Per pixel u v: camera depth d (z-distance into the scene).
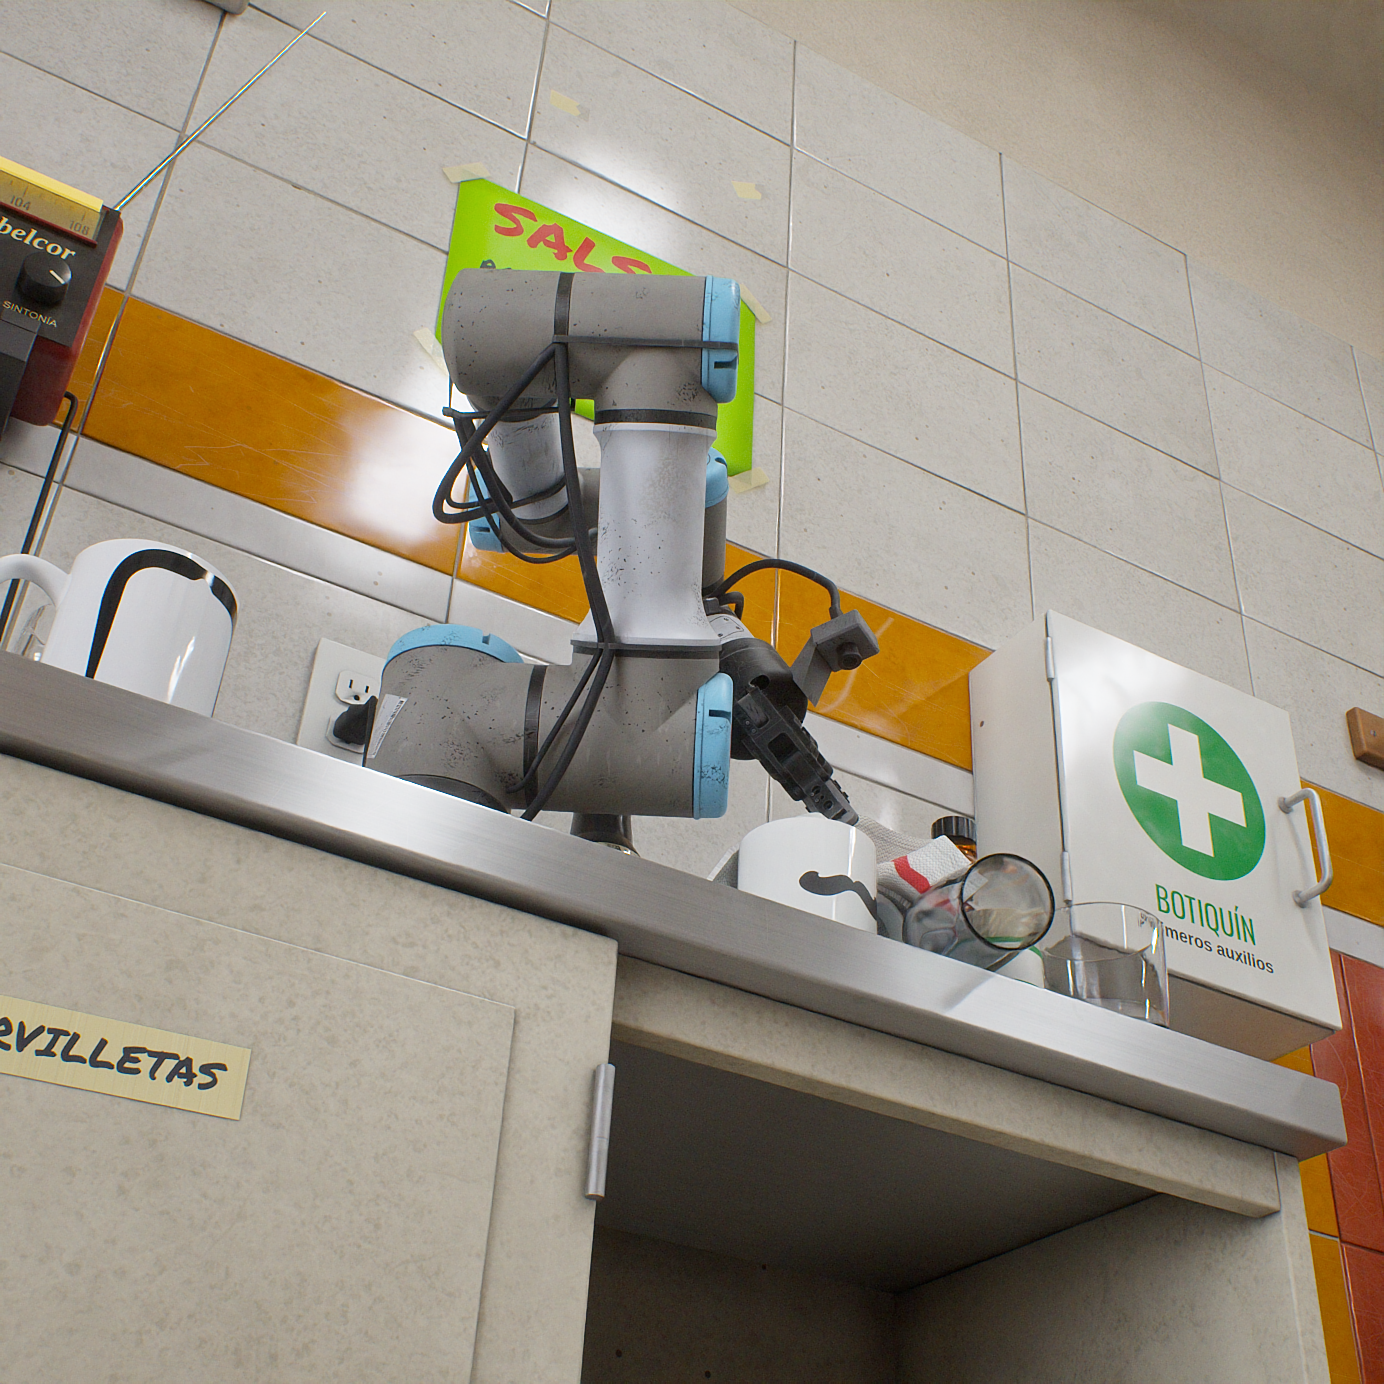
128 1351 0.628
